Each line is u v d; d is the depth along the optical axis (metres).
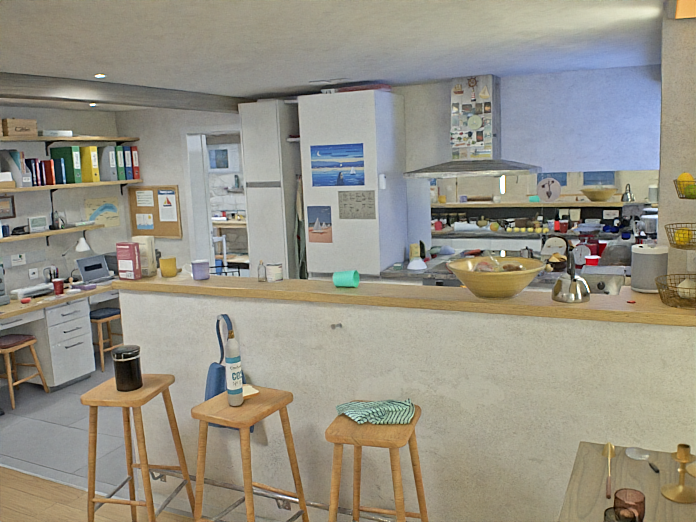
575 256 4.509
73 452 3.983
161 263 3.254
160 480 3.316
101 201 6.193
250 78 4.217
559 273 4.376
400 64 3.848
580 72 4.492
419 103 5.010
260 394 2.662
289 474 2.965
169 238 6.274
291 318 2.827
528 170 4.254
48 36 2.586
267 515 3.058
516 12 2.541
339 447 2.275
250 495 2.443
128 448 3.048
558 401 2.387
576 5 2.449
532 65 4.144
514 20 2.696
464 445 2.574
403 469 2.708
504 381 2.462
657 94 4.310
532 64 4.096
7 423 4.464
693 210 2.488
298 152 5.348
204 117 5.879
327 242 4.860
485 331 2.463
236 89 4.818
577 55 3.774
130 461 3.070
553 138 4.635
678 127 2.466
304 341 2.817
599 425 2.337
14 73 3.478
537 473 2.464
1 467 3.785
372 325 2.664
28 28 2.410
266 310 2.877
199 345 3.071
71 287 5.358
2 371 5.268
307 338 2.808
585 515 1.417
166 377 2.926
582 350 2.322
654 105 4.329
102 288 5.374
